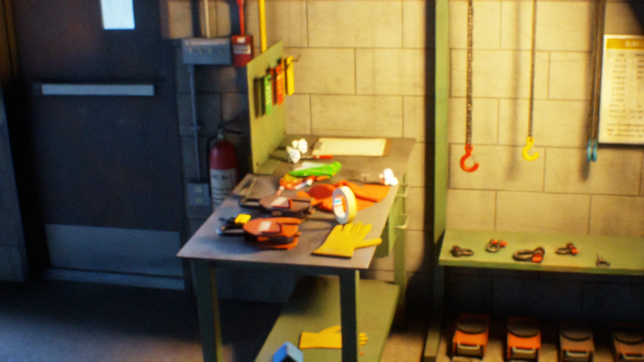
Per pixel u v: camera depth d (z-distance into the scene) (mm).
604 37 3458
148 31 4036
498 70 3596
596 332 3793
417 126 3750
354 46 3694
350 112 3794
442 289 3906
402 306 3856
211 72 3871
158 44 4046
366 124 3796
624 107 3466
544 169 3690
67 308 4186
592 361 3507
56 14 4108
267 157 3463
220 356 2776
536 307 3904
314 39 3722
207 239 2721
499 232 3738
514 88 3606
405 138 3674
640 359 3415
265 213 2889
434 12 3575
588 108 3565
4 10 4101
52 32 4143
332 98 3791
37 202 4477
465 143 3728
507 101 3630
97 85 4115
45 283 4458
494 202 3786
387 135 3792
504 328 3866
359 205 2948
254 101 3257
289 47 3757
